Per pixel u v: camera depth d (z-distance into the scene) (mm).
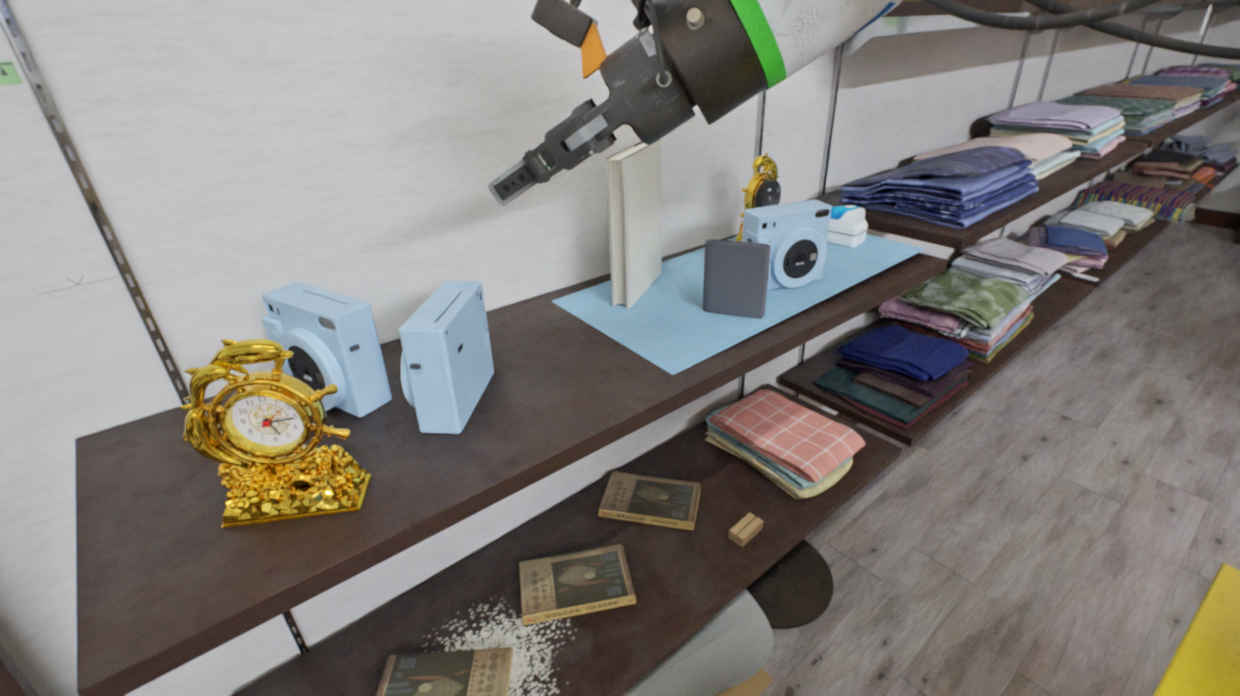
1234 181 3400
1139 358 2251
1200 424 1889
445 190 785
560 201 909
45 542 637
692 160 1060
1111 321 2519
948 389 1409
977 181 1110
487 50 756
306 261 706
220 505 520
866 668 1226
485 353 681
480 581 985
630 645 874
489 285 880
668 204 1060
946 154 1340
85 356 603
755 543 1035
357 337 608
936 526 1555
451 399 587
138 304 607
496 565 1013
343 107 674
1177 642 1251
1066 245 2029
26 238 545
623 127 936
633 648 870
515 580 984
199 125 597
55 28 511
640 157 819
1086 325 2496
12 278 548
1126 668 1206
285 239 683
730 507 1113
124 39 541
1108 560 1441
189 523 501
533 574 972
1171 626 1284
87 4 518
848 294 913
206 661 801
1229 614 506
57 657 683
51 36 511
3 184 524
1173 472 1701
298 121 651
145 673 395
